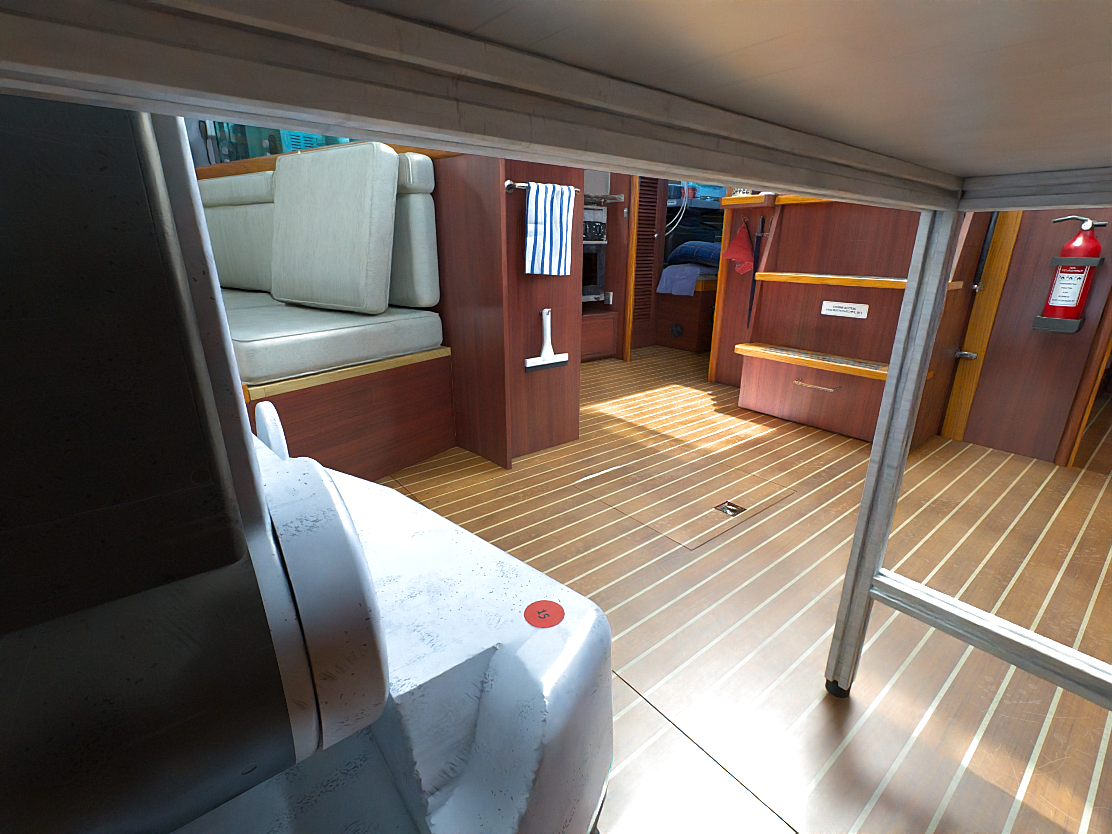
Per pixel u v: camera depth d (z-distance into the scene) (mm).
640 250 3134
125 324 196
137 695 190
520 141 202
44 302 183
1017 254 1570
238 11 139
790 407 1936
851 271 1796
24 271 180
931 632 890
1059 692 772
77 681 183
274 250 1560
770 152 321
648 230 3120
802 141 327
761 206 2040
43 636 184
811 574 1045
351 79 160
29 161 179
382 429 1429
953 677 797
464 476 1472
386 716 327
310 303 1484
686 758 668
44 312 183
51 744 176
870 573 687
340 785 333
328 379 1267
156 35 135
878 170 408
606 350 2948
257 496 232
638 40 183
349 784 334
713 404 2157
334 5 152
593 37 181
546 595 395
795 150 326
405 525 492
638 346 3320
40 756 174
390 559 439
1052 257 1440
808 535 1185
